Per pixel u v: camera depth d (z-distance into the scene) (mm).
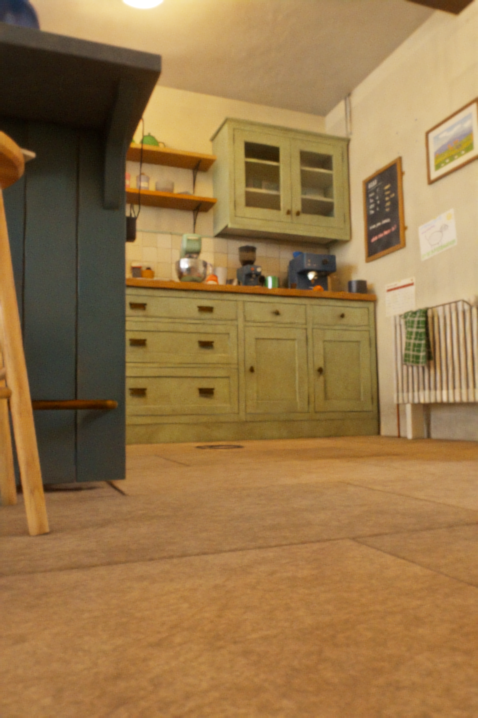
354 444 2868
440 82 3269
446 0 3017
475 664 410
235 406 3398
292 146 3991
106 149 1380
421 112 3421
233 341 3429
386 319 3717
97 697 371
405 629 477
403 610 522
